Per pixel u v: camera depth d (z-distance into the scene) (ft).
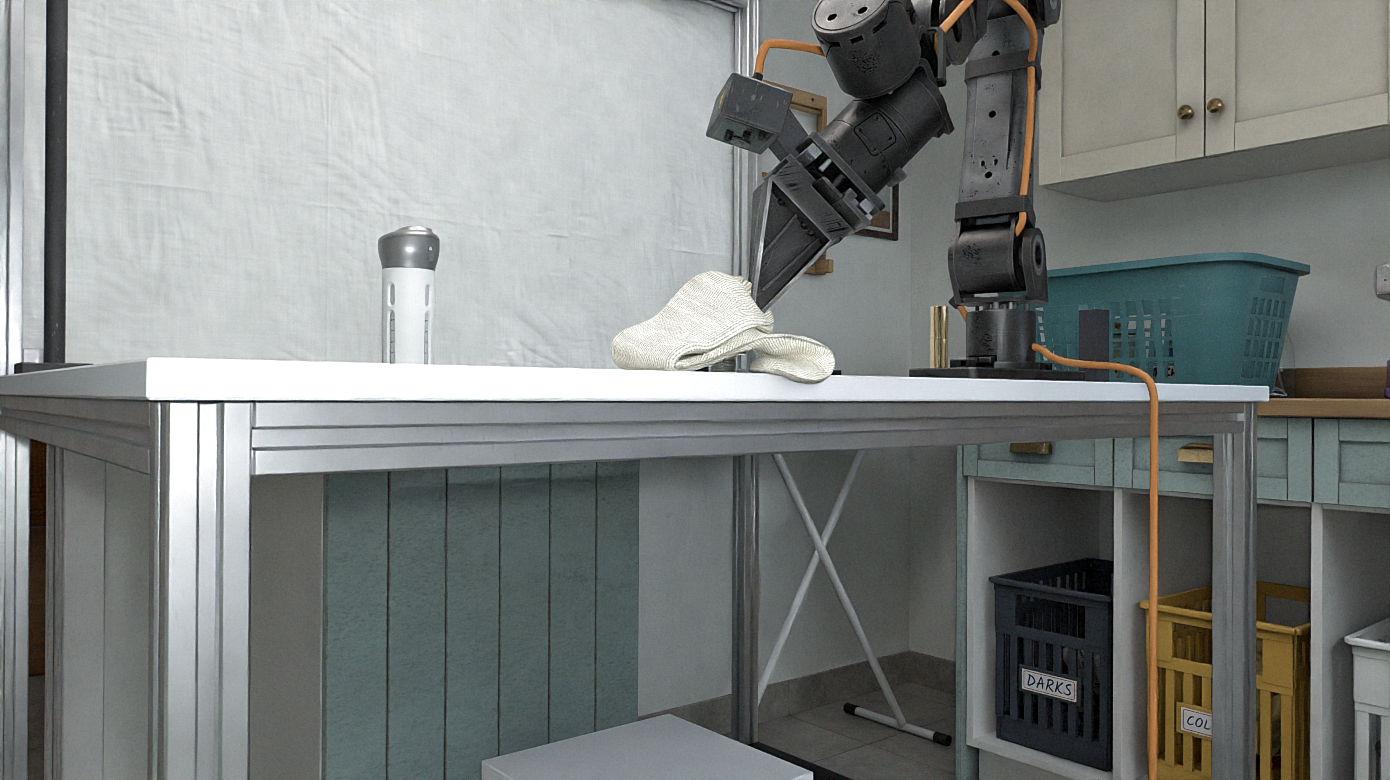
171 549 1.506
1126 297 6.578
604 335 5.791
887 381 2.518
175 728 1.510
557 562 5.888
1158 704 6.536
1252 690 4.014
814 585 9.434
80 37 4.127
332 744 5.051
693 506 8.497
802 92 9.226
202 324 4.397
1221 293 6.164
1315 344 7.410
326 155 4.754
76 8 4.117
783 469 7.788
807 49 2.456
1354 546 5.983
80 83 4.127
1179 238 8.193
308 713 5.207
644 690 8.172
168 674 1.504
